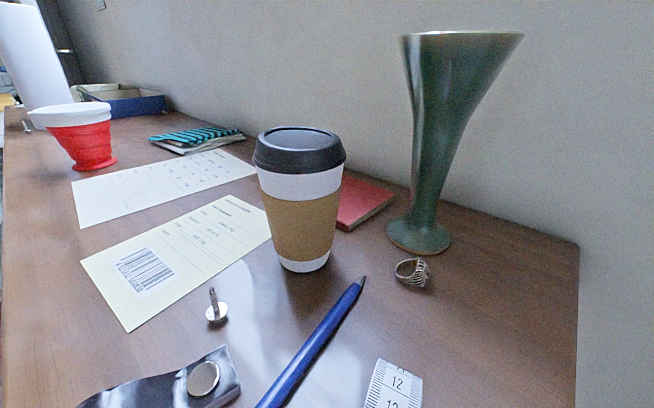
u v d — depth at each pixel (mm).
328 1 343
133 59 945
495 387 138
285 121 481
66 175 381
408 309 181
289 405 131
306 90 421
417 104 192
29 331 166
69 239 249
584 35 203
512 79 242
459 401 133
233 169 399
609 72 201
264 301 187
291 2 384
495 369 146
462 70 161
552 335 164
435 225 240
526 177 259
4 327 169
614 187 219
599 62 203
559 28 211
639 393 253
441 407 130
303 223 178
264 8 425
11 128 623
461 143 289
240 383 140
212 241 246
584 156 226
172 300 186
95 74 1469
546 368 147
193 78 675
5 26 519
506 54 159
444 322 172
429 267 216
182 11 603
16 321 173
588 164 225
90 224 269
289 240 188
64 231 260
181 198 320
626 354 250
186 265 217
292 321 173
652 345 235
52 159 439
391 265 218
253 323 171
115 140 536
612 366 261
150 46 799
